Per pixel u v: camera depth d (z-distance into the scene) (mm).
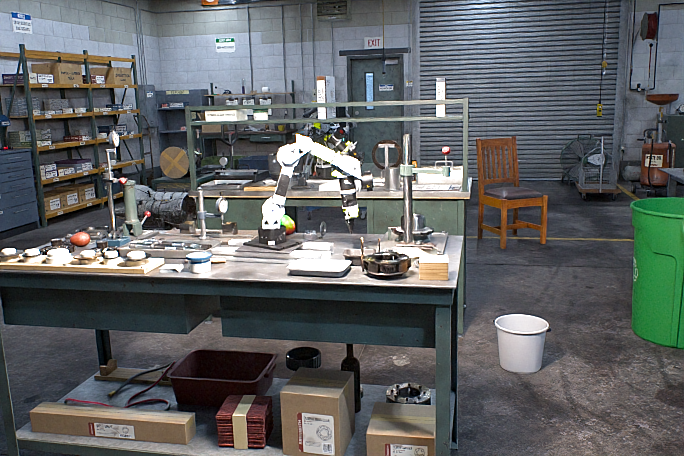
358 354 3688
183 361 2761
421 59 10342
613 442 2700
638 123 9895
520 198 6011
